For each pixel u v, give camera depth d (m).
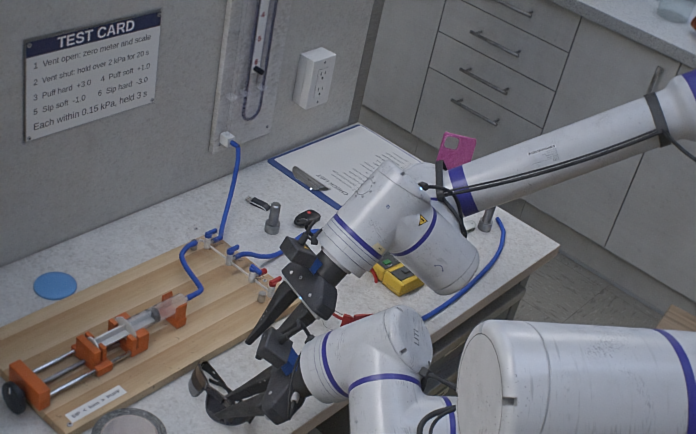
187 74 1.836
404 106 3.642
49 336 1.574
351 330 1.344
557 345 0.710
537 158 1.597
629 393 0.700
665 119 1.556
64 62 1.588
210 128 1.970
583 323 3.158
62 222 1.780
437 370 2.013
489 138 3.433
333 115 2.296
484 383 0.726
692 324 2.256
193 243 1.785
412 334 1.324
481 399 0.730
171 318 1.644
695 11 3.117
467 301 1.887
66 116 1.651
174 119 1.872
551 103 3.223
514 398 0.686
